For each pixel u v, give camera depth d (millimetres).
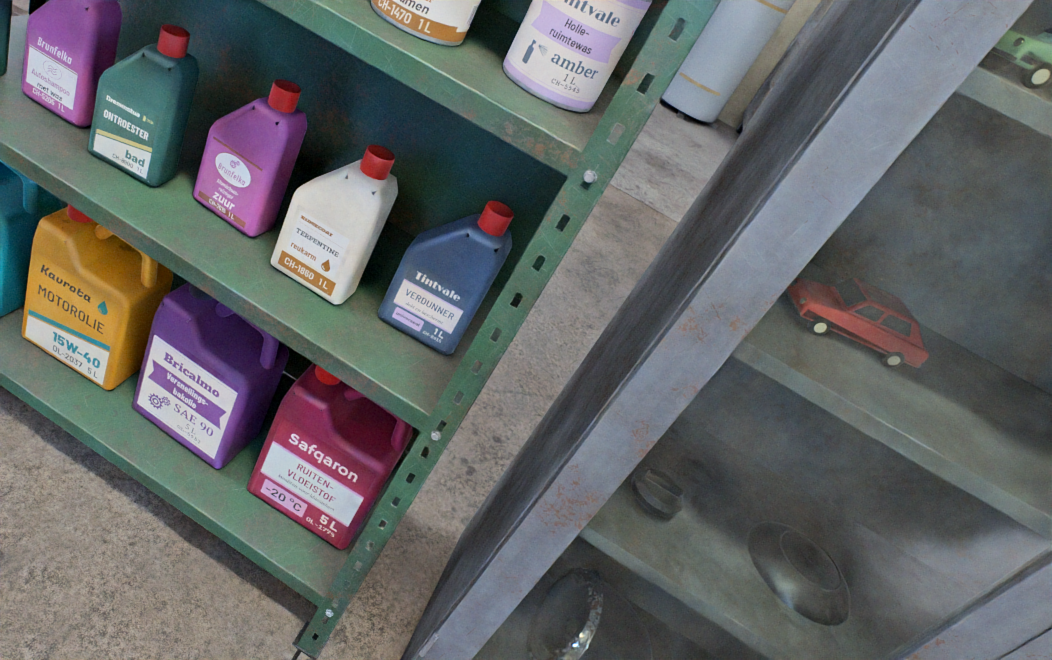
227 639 1123
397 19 750
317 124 1179
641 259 2862
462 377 827
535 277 744
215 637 1119
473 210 1136
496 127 702
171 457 1172
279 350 1155
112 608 1093
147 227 941
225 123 951
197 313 1081
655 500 945
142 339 1224
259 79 1186
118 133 980
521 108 707
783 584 938
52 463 1236
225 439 1143
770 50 5093
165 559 1183
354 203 886
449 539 1440
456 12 749
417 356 952
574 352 2150
